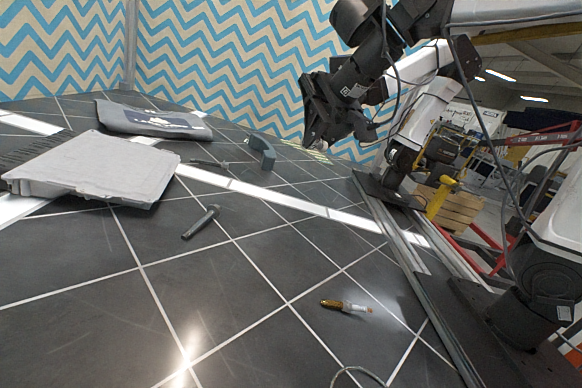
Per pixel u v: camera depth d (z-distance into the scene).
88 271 0.295
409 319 0.391
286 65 0.991
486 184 6.997
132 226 0.378
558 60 8.538
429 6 0.309
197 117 0.871
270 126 1.095
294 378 0.264
